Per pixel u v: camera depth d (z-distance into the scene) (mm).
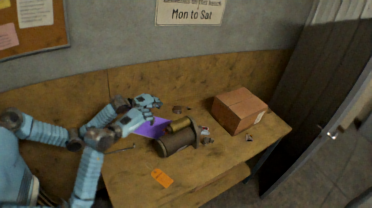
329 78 1605
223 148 1050
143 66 1009
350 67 1401
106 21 754
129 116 659
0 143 421
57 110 860
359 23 1201
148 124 1088
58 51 706
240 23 1208
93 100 958
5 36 513
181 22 966
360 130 2871
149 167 879
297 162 1279
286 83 2090
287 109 2156
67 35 676
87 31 732
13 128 521
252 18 1237
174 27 968
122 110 812
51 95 794
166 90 1221
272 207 1641
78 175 502
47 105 809
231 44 1295
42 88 745
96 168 524
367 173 2092
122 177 809
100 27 755
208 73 1343
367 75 753
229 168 948
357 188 1868
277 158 2167
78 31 709
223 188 1533
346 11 1278
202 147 1033
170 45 1030
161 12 868
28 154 887
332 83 1602
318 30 1587
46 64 704
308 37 1705
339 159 2277
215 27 1118
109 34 800
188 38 1065
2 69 581
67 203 492
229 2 1045
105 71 897
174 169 895
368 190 1377
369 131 2700
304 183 1903
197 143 987
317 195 1778
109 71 910
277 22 1422
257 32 1365
